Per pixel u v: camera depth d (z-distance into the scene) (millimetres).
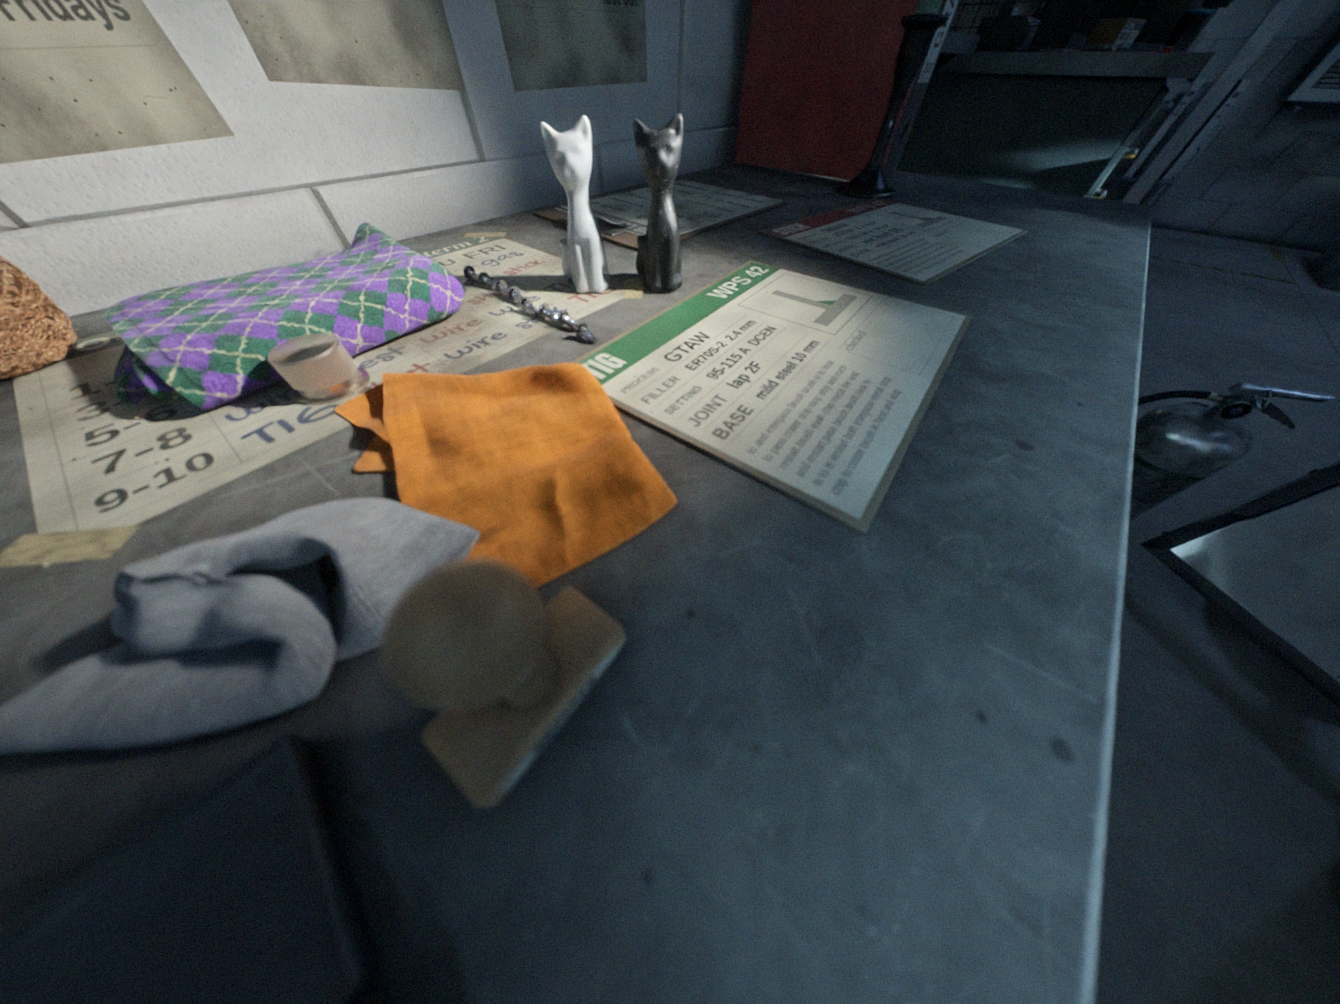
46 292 301
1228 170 2811
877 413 225
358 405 227
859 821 107
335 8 332
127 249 318
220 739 118
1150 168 2393
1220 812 689
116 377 224
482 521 167
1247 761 740
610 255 408
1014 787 112
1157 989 557
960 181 674
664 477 193
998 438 215
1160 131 2624
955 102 1135
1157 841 663
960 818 107
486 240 434
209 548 130
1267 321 2012
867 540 169
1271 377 1651
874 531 172
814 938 92
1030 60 999
